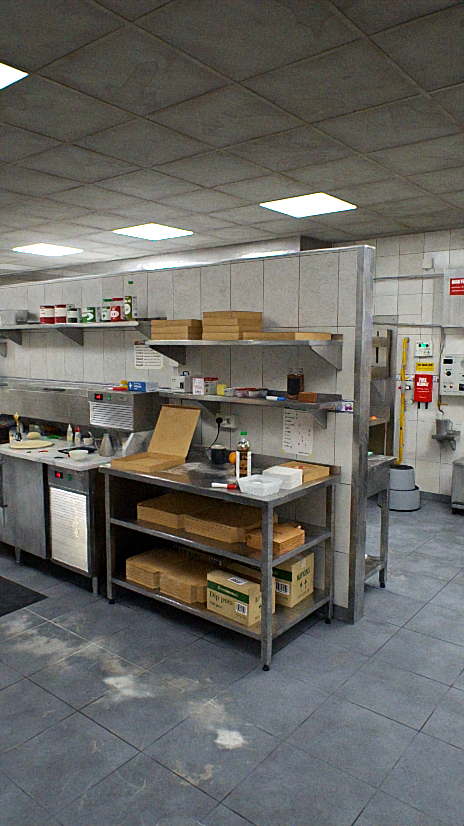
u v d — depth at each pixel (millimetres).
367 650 3070
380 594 3756
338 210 4836
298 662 2953
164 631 3269
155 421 3974
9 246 6679
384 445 6099
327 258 3252
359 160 3524
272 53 2225
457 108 2744
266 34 2089
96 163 3592
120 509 3770
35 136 3124
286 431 3526
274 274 3483
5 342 5412
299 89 2542
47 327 4509
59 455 3833
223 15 1968
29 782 2144
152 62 2299
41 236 6052
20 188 4177
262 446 3652
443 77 2425
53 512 3829
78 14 1964
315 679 2804
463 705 2604
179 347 3939
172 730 2433
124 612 3499
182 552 3811
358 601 3375
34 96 2618
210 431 3916
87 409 4116
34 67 2343
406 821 1971
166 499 3652
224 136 3120
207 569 3449
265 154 3414
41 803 2046
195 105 2714
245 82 2468
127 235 5985
